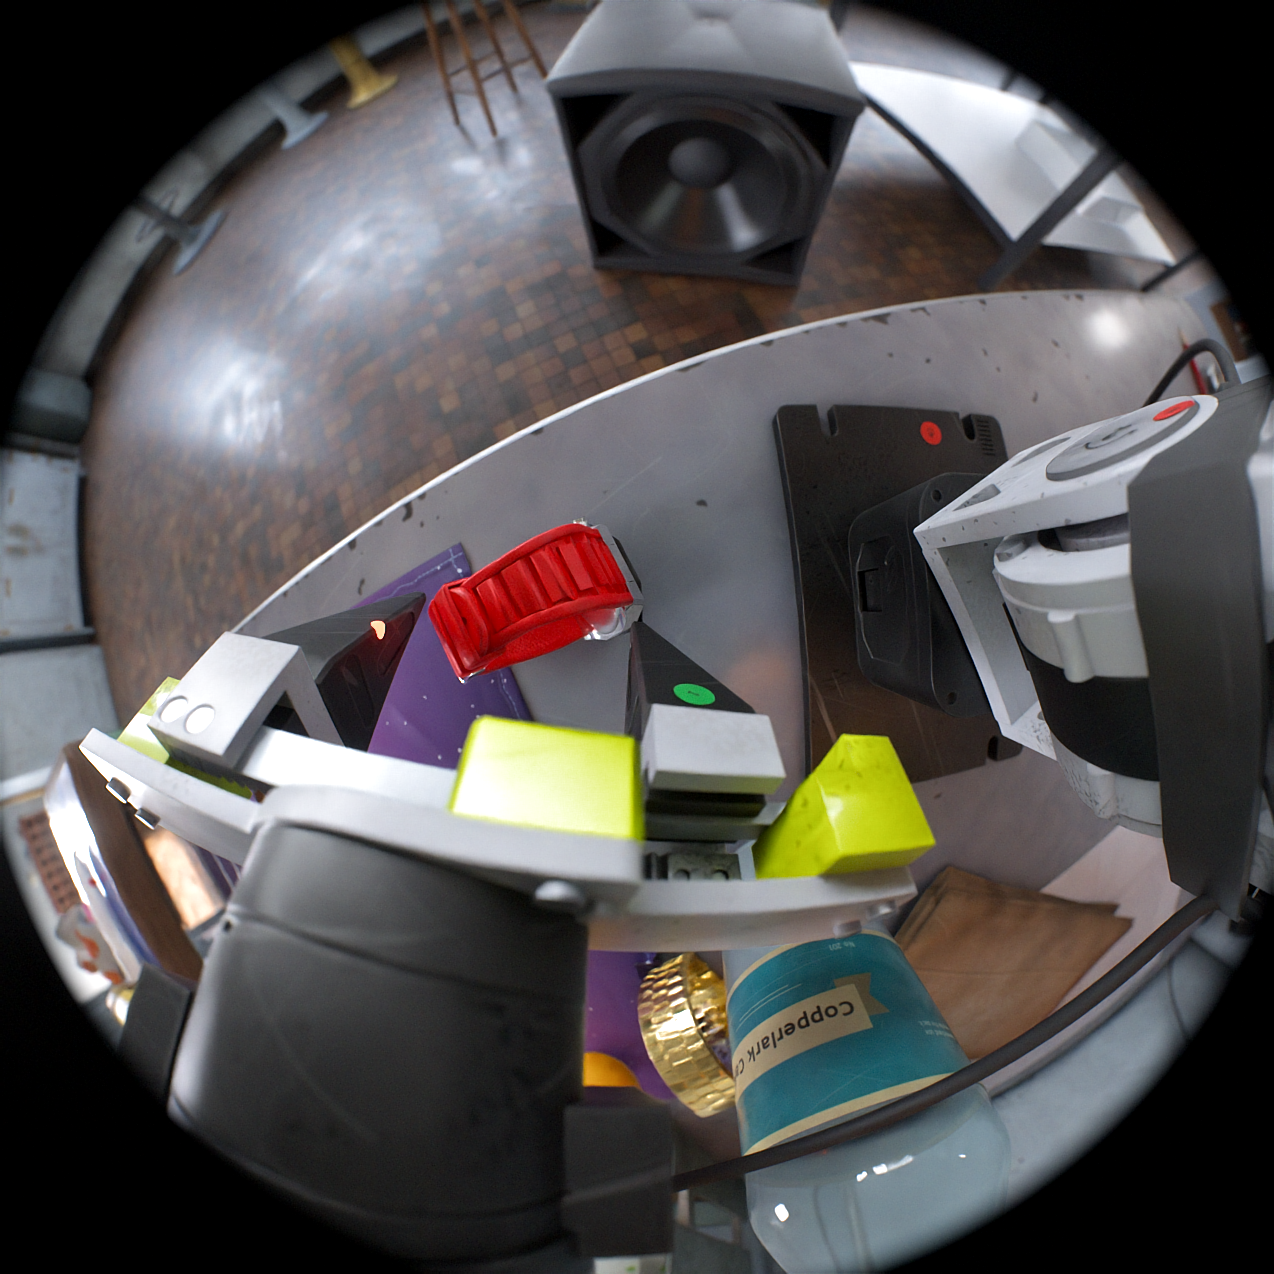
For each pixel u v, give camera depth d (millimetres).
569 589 110
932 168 736
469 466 183
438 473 928
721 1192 180
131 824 1184
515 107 804
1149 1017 165
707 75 293
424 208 865
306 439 945
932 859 183
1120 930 150
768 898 52
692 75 296
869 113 720
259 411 951
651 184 605
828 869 54
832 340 167
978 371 162
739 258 780
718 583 180
